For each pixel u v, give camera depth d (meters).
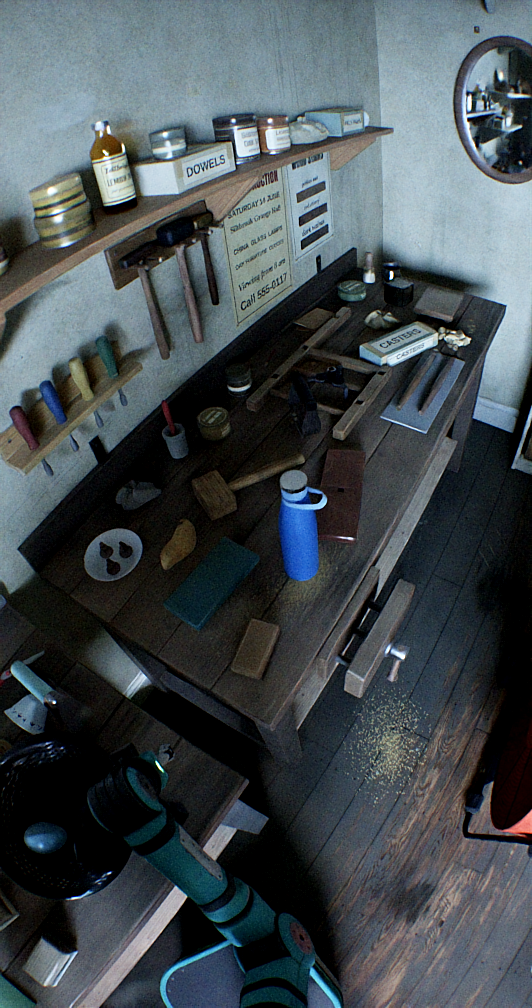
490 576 1.929
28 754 0.758
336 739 1.624
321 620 0.945
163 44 0.669
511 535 2.034
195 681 0.899
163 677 1.642
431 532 2.092
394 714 1.651
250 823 1.223
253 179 0.929
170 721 1.721
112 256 0.892
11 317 0.778
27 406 0.903
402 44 1.183
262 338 1.499
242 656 0.886
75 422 0.941
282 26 0.865
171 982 0.961
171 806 0.581
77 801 0.747
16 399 0.872
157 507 1.160
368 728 1.633
